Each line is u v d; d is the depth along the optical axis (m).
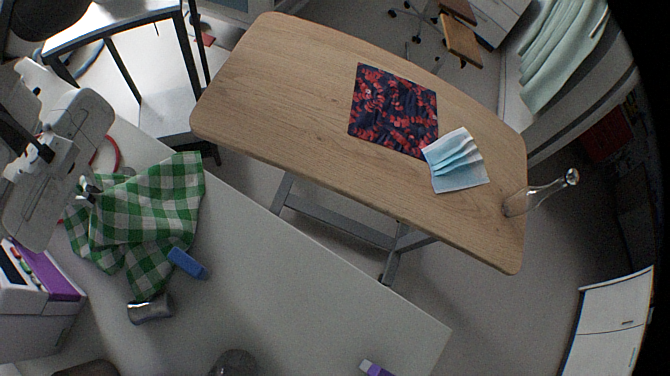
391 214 0.507
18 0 0.110
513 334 1.218
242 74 0.572
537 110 0.943
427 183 0.521
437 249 1.349
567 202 1.455
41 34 0.155
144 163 0.471
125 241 0.372
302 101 0.557
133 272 0.400
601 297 0.927
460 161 0.528
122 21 0.527
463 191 0.520
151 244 0.415
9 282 0.237
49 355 0.352
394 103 0.564
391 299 0.423
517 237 0.497
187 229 0.418
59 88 0.518
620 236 1.396
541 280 1.300
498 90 1.671
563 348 1.153
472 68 1.706
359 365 0.397
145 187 0.422
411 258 1.337
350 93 0.567
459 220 0.504
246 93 0.560
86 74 1.600
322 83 0.571
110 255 0.422
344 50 0.600
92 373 0.319
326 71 0.580
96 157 0.473
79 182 0.392
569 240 1.373
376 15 1.782
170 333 0.405
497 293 1.287
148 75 1.580
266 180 1.419
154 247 0.415
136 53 1.634
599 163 1.309
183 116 1.221
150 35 1.679
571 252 1.348
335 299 0.423
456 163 0.526
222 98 0.556
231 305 0.418
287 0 1.079
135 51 1.640
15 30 0.136
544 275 1.308
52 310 0.325
